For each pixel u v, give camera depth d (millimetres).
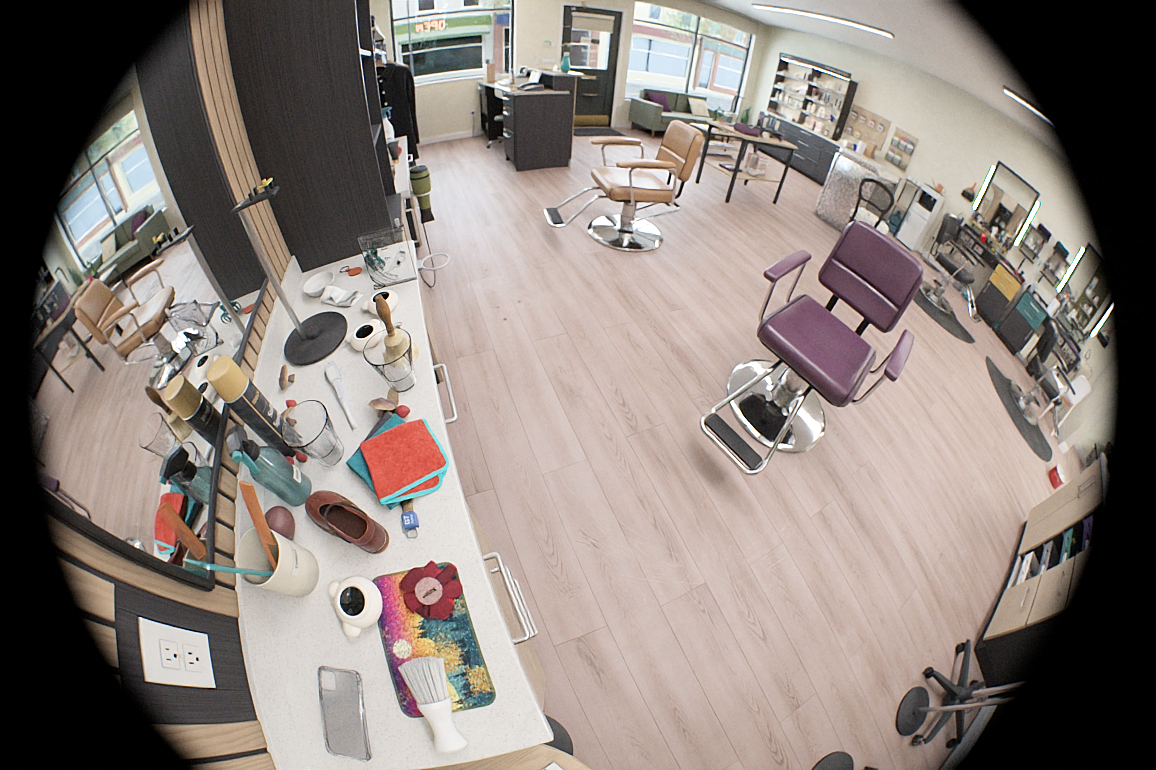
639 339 1928
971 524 1191
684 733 801
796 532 1275
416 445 564
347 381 667
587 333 1934
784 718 790
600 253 2456
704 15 3819
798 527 1289
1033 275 1933
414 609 411
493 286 2157
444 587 436
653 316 2056
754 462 1249
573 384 1713
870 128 3563
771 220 3221
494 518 1292
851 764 568
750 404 1646
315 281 863
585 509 1337
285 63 458
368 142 737
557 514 1319
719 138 5655
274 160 634
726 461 1489
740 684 904
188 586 233
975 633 780
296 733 253
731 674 932
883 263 1158
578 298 2118
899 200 3695
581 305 2078
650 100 4767
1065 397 1401
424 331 766
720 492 1396
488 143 4326
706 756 733
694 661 974
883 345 2104
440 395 1630
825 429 1612
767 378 1752
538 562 1198
